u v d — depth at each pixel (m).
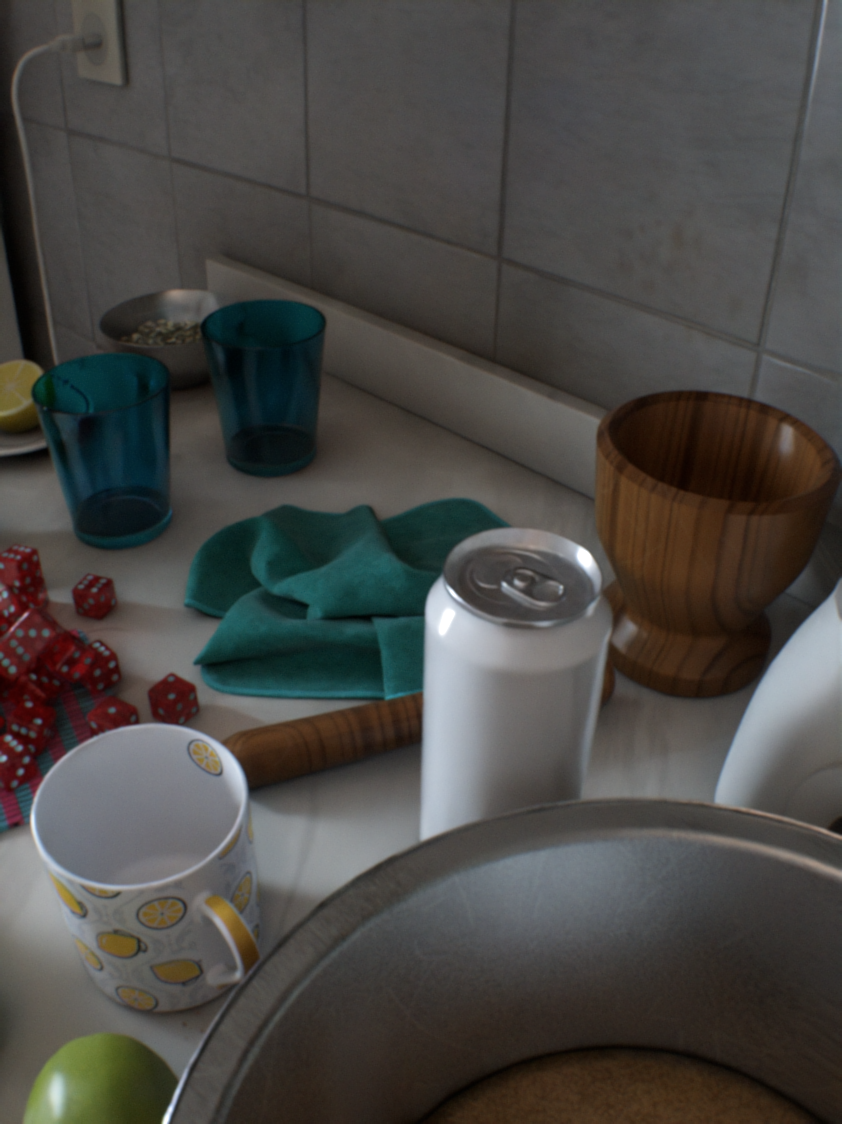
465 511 0.687
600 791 0.492
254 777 0.475
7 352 1.201
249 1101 0.268
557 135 0.624
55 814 0.386
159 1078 0.316
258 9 0.761
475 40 0.635
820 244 0.535
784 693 0.406
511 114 0.642
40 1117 0.298
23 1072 0.364
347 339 0.820
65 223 1.120
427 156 0.707
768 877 0.334
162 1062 0.329
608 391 0.683
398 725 0.492
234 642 0.546
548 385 0.714
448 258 0.734
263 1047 0.276
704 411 0.558
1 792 0.475
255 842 0.463
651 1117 0.342
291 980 0.290
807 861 0.328
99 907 0.346
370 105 0.724
